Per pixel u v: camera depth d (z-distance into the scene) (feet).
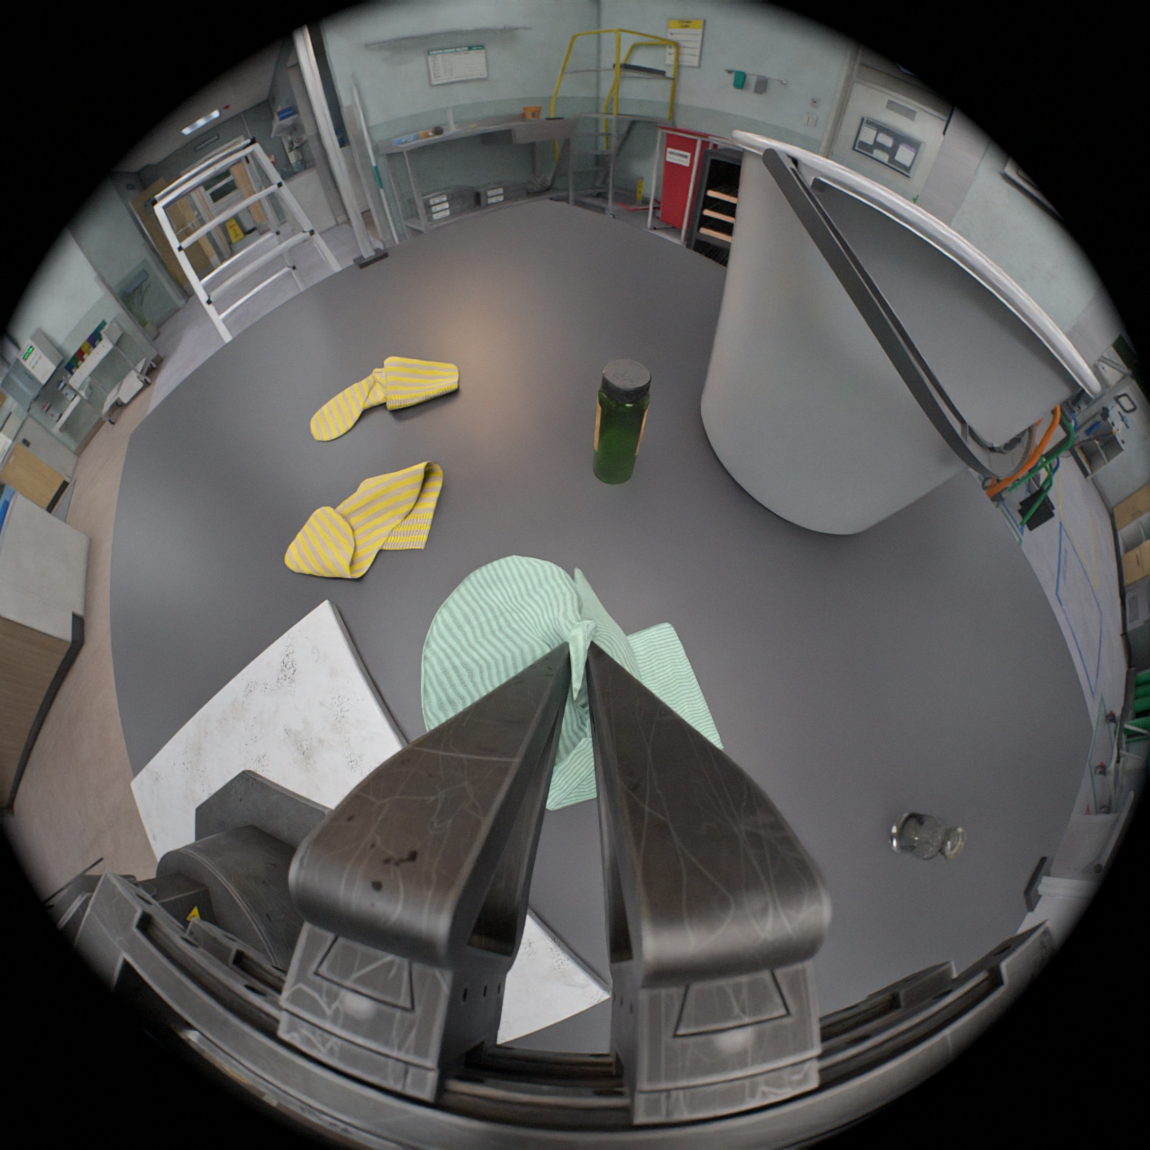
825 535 0.901
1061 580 3.314
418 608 0.846
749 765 0.711
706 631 0.818
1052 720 0.619
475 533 0.911
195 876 0.338
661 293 1.317
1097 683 2.428
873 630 0.804
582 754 0.703
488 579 0.335
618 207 6.284
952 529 0.914
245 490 0.997
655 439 1.007
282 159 7.752
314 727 0.705
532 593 0.344
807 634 0.808
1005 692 0.699
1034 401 0.238
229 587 0.873
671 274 1.397
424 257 1.549
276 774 0.660
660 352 1.153
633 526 0.911
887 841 0.604
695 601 0.843
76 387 3.533
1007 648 0.751
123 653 0.788
